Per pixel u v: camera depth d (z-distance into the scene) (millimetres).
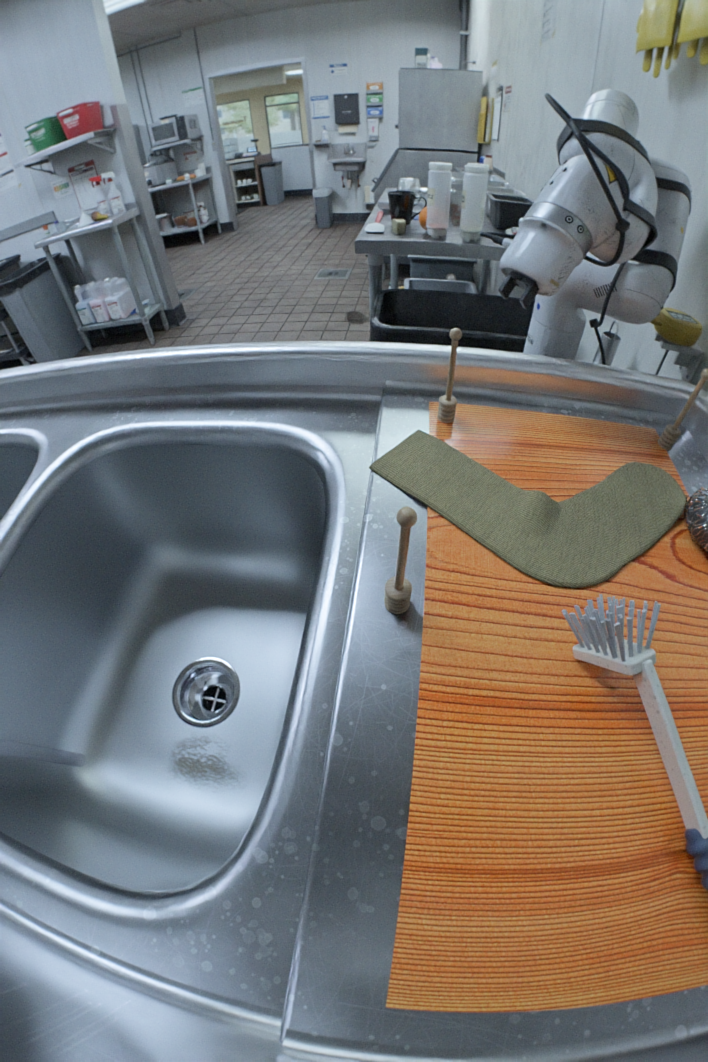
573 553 332
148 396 552
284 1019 154
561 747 243
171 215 4372
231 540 682
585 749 240
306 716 292
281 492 569
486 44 1684
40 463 494
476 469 396
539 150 1089
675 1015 126
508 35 1200
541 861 201
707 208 395
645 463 397
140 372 519
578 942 167
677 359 499
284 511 601
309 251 3822
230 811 479
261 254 3885
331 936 185
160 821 453
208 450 529
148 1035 124
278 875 224
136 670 609
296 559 676
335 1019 154
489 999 154
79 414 560
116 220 1907
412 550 349
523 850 206
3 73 1224
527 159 1241
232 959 189
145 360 506
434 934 181
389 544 354
